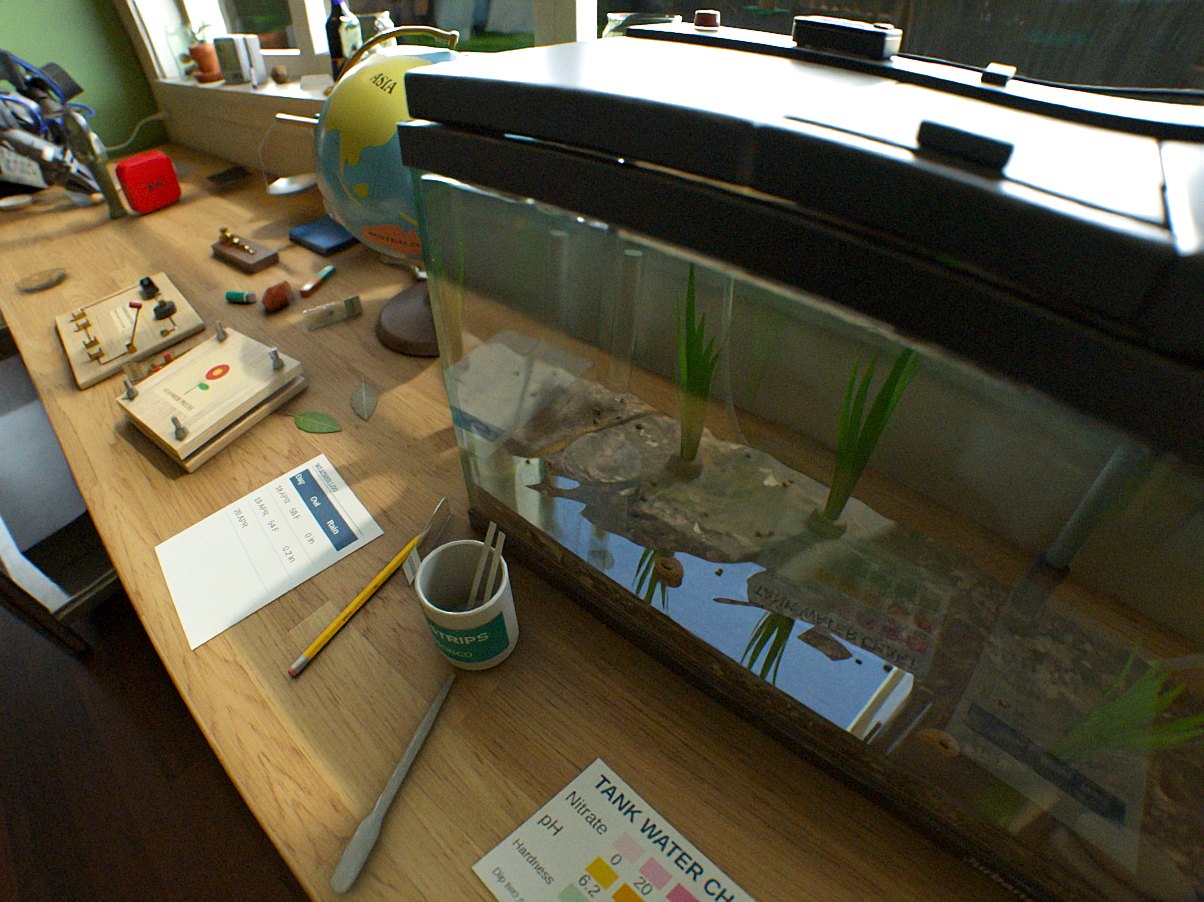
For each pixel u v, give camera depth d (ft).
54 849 2.943
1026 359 0.493
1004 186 0.459
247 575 1.444
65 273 2.942
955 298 0.513
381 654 1.304
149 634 1.295
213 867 2.914
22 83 3.641
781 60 0.967
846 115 0.605
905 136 0.551
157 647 1.270
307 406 1.967
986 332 0.508
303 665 1.256
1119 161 0.582
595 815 1.051
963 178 0.469
